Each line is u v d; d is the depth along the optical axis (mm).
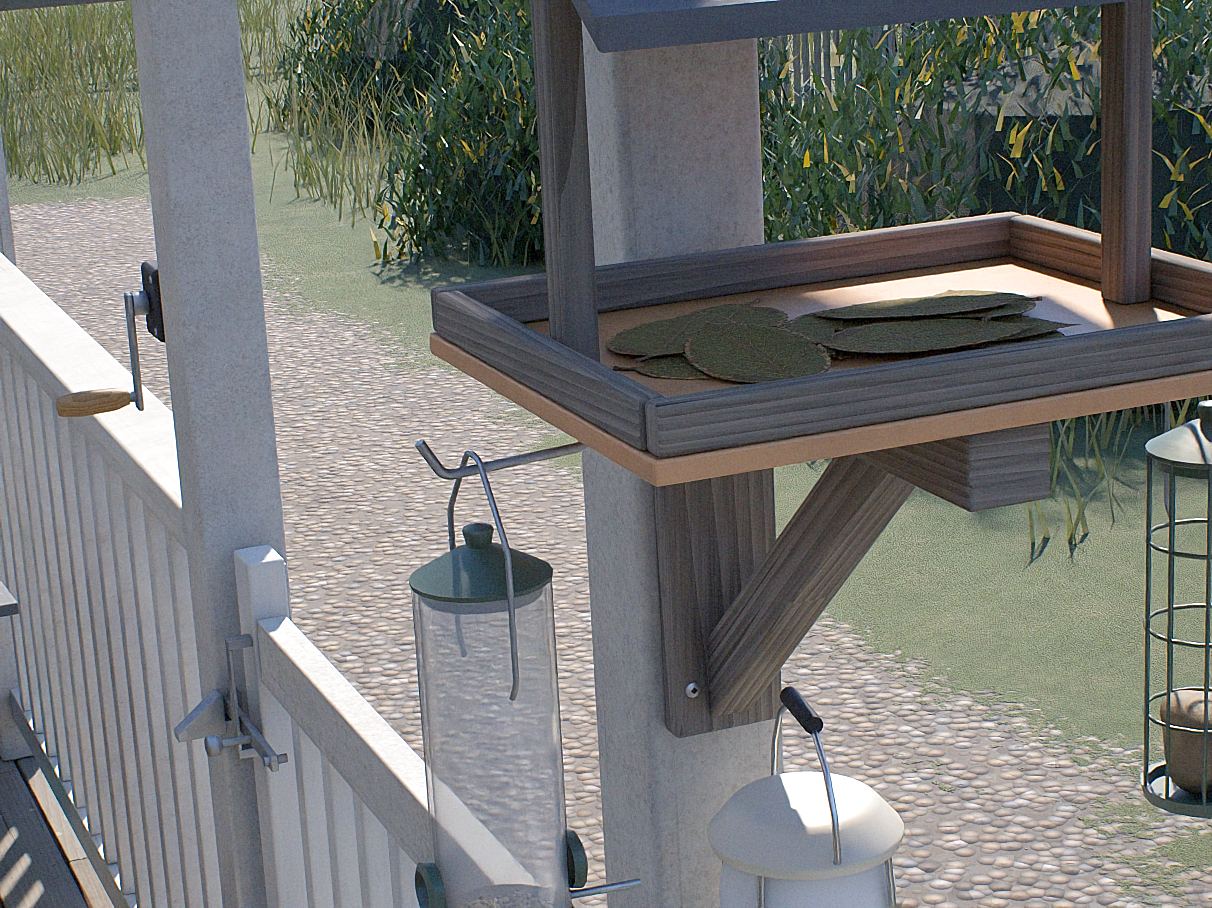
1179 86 6665
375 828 2311
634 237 1418
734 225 1441
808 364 1196
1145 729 1397
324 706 2358
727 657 1447
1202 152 6578
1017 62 7054
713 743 1514
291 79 12765
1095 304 1310
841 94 6602
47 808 4360
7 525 4340
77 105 13122
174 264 2550
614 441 1101
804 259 1391
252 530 2643
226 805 2714
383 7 12279
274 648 2516
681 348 1239
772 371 1192
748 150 1433
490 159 8858
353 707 2317
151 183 2592
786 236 6955
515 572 1190
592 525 1532
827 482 1290
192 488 2630
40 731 4321
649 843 1522
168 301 2601
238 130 2540
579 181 1170
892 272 1417
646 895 1540
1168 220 6419
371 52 12477
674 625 1463
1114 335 1138
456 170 8871
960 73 7090
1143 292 1305
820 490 1299
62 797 4114
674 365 1221
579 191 1171
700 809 1521
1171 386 1155
